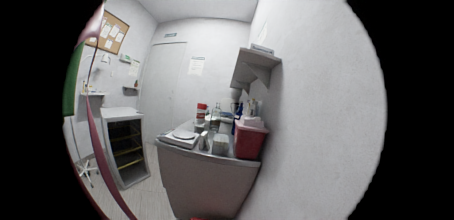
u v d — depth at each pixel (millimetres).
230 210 411
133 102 1501
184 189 396
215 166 376
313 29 135
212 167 376
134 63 1264
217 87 1535
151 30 1308
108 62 653
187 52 1480
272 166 298
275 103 385
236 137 388
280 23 327
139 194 548
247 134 369
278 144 303
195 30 1432
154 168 1079
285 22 279
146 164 861
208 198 400
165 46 1483
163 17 1235
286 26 278
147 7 765
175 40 1453
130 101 1408
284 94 321
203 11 1219
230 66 1500
